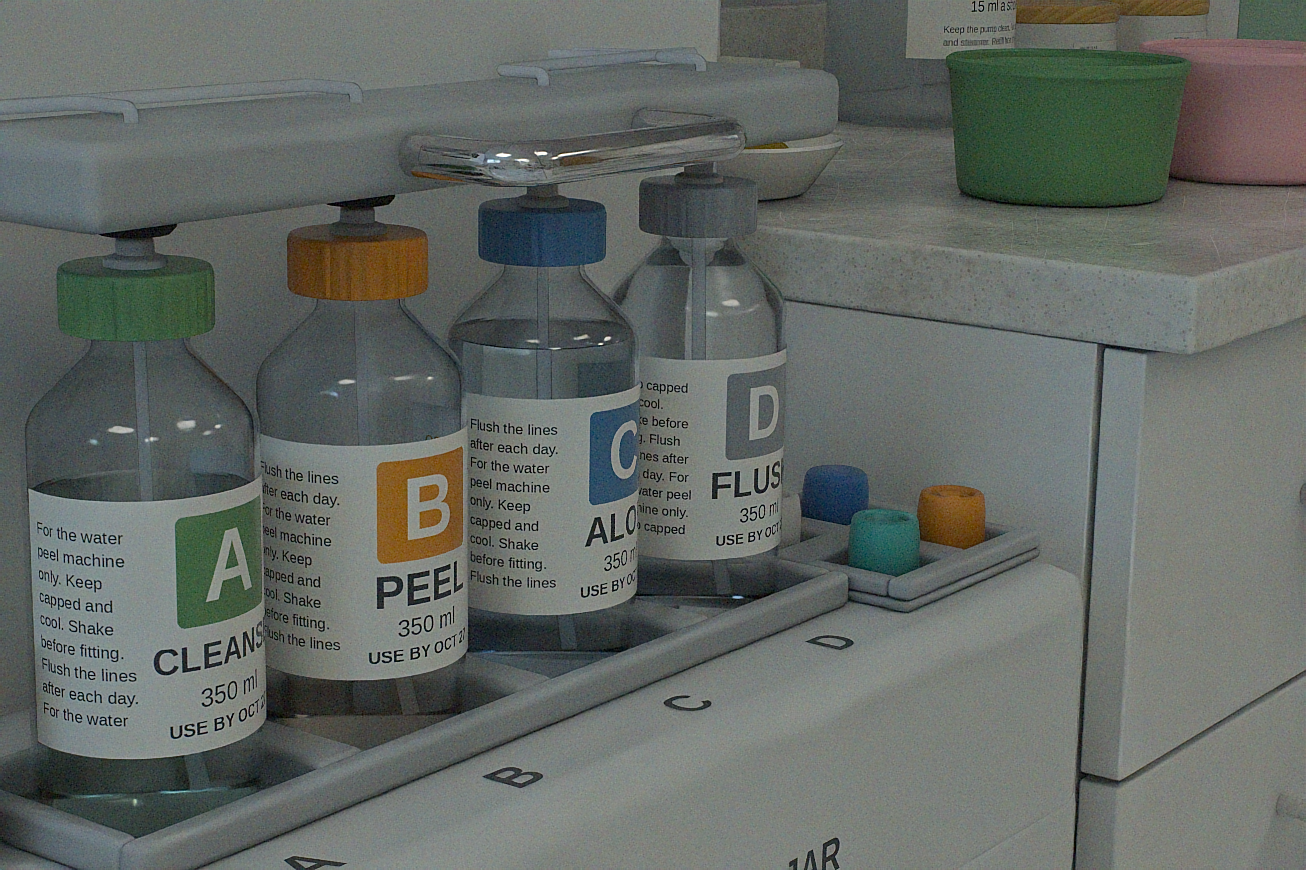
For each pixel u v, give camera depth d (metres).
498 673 0.740
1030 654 0.880
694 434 0.804
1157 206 1.124
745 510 0.815
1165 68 1.104
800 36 1.597
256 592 0.641
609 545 0.755
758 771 0.748
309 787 0.651
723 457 0.807
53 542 0.618
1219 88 1.191
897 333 1.013
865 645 0.814
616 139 0.664
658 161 0.678
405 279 0.681
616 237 0.934
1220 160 1.201
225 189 0.608
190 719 0.628
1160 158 1.123
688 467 0.806
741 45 1.547
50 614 0.624
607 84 0.752
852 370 1.029
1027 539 0.910
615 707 0.749
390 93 0.710
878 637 0.822
